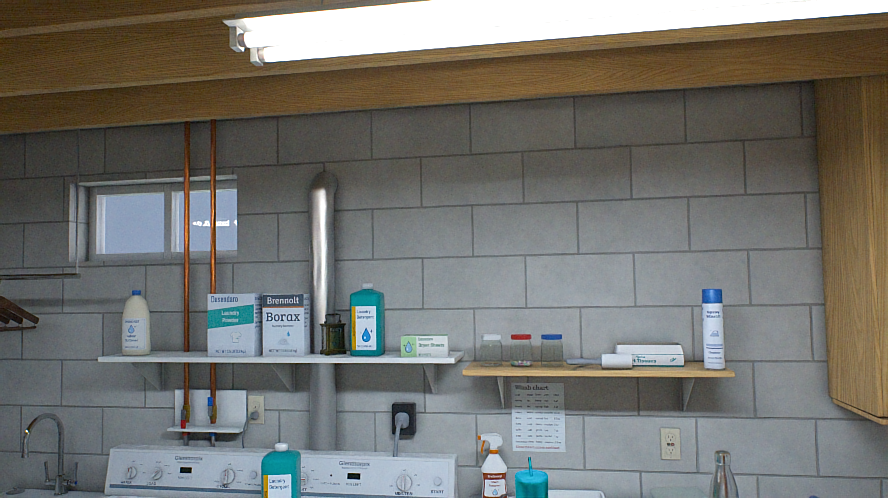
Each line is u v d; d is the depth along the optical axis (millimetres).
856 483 2242
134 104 2341
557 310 2448
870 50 1922
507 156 2510
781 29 1584
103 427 2755
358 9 1113
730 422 2323
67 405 2790
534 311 2463
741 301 2336
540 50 1696
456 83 2137
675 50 2020
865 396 1994
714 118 2383
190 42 1862
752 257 2337
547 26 1157
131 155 2794
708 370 2125
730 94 2377
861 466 2242
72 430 2780
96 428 2761
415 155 2574
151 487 2484
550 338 2284
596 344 2418
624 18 1136
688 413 2349
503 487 2319
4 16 1497
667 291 2383
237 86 2273
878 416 1917
